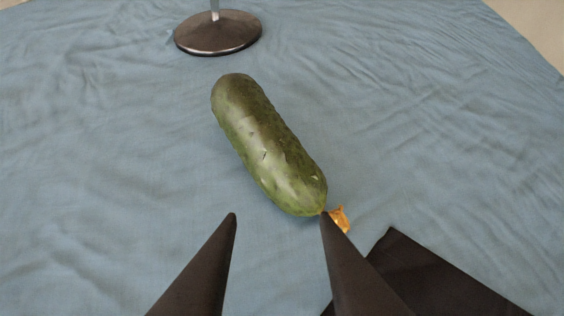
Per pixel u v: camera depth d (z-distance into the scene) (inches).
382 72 13.27
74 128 10.20
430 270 7.67
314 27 15.41
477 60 15.21
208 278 3.91
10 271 6.54
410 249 8.07
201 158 9.70
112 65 12.73
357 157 10.11
